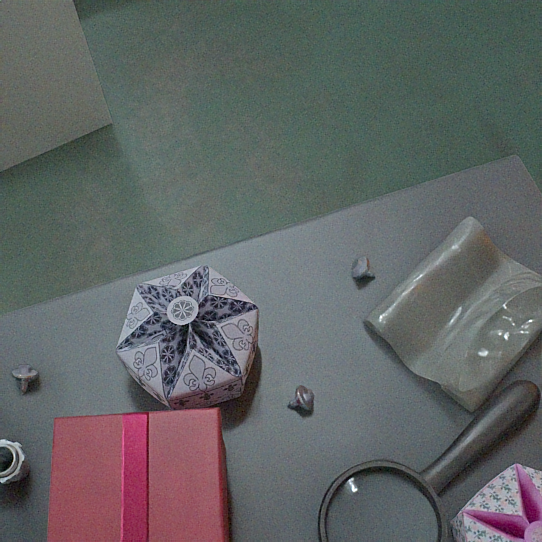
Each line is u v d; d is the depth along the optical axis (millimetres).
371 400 509
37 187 1822
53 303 541
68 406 507
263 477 486
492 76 1975
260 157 1859
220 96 1945
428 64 1993
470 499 479
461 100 1938
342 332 531
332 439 497
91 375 517
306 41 2029
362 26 2054
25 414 505
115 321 535
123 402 508
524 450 493
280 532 470
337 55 2007
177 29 2050
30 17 1503
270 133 1891
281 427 501
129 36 2040
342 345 527
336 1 2097
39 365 520
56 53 1619
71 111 1796
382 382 514
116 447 400
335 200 1802
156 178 1832
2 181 1830
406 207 577
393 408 506
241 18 2068
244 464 490
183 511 385
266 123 1905
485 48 2019
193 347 455
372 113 1919
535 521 421
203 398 472
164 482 392
